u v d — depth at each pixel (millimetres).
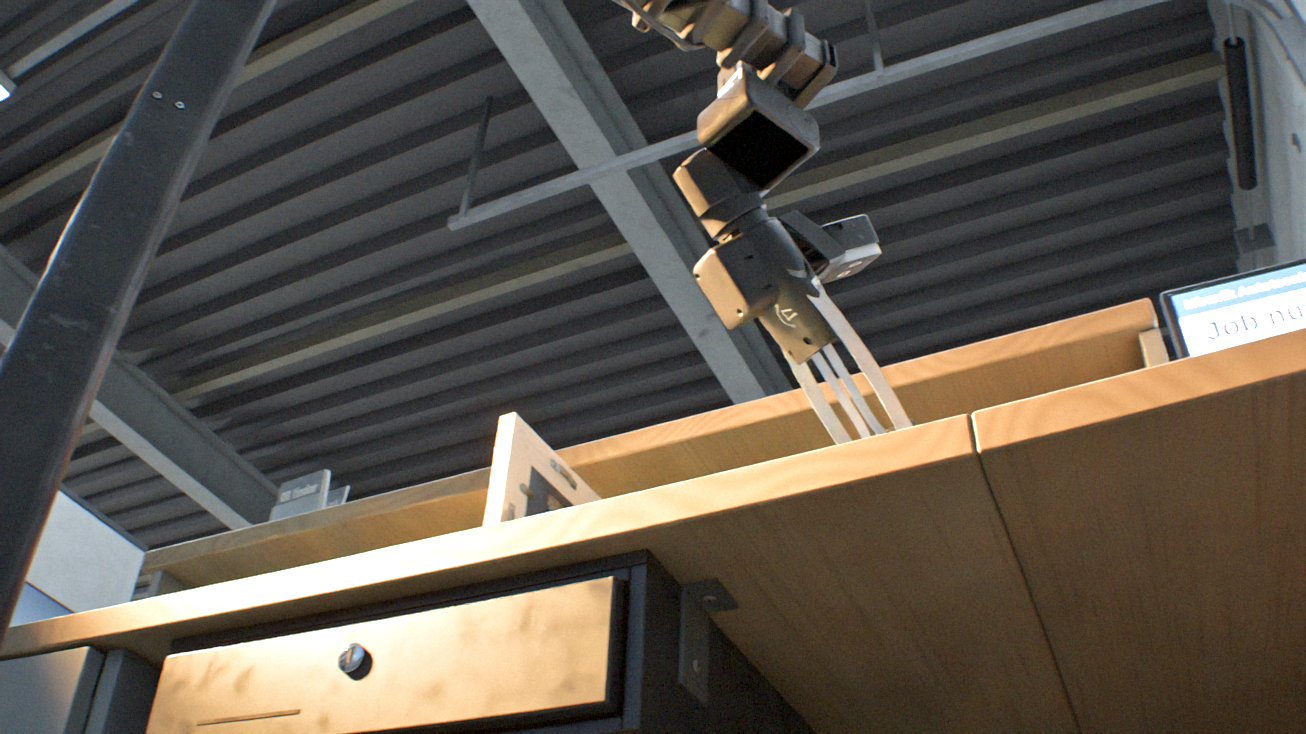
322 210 6439
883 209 6175
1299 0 3519
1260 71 4443
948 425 628
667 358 7364
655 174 5872
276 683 745
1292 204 4553
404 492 1326
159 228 462
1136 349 1048
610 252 6347
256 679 756
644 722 629
